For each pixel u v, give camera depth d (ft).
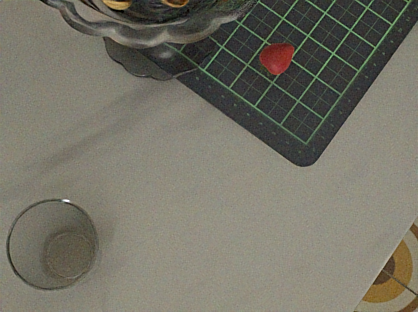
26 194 1.880
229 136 1.930
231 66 1.961
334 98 1.949
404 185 1.914
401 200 1.904
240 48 1.973
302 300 1.840
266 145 1.927
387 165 1.924
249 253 1.863
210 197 1.892
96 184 1.891
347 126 1.945
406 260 4.765
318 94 1.950
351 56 1.977
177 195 1.891
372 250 1.873
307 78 1.960
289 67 1.965
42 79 1.950
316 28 1.992
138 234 1.865
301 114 1.937
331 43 1.984
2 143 1.908
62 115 1.930
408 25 2.002
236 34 1.982
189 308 1.828
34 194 1.881
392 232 1.885
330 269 1.859
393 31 1.997
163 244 1.862
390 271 4.746
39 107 1.933
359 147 1.933
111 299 1.827
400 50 1.998
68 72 1.957
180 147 1.919
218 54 1.968
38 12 1.993
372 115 1.954
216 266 1.853
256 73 1.959
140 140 1.921
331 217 1.889
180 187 1.896
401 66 1.987
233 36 1.980
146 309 1.824
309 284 1.849
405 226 1.889
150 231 1.868
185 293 1.836
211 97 1.940
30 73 1.953
